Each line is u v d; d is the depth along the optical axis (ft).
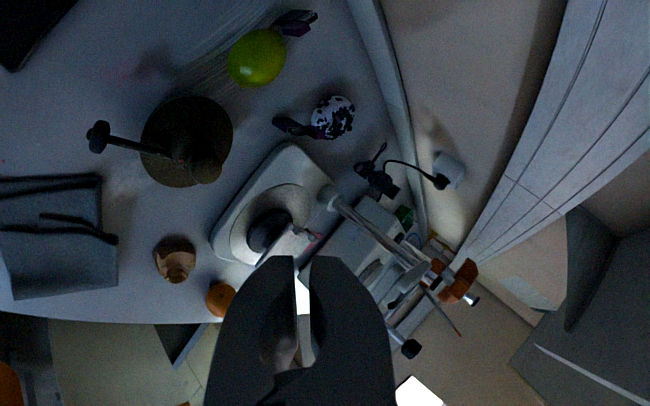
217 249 1.228
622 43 0.228
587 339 0.665
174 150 0.671
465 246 2.852
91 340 2.518
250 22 0.726
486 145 1.288
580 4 0.246
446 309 5.726
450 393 4.986
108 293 0.886
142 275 1.011
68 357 1.971
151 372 2.945
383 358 0.264
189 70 0.697
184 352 5.775
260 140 1.123
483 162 1.463
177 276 1.100
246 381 0.226
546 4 0.406
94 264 0.715
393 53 1.130
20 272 0.448
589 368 0.537
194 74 0.719
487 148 1.305
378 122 1.715
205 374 5.297
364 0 0.846
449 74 1.024
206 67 0.734
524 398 4.192
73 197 0.576
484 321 5.274
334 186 1.678
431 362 5.437
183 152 0.669
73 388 1.695
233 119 0.954
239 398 0.208
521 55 0.639
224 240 1.230
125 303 0.995
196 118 0.711
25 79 0.284
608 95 0.352
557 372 1.708
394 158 2.235
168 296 1.219
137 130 0.680
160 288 1.144
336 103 1.197
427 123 1.587
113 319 0.968
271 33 0.692
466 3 0.613
